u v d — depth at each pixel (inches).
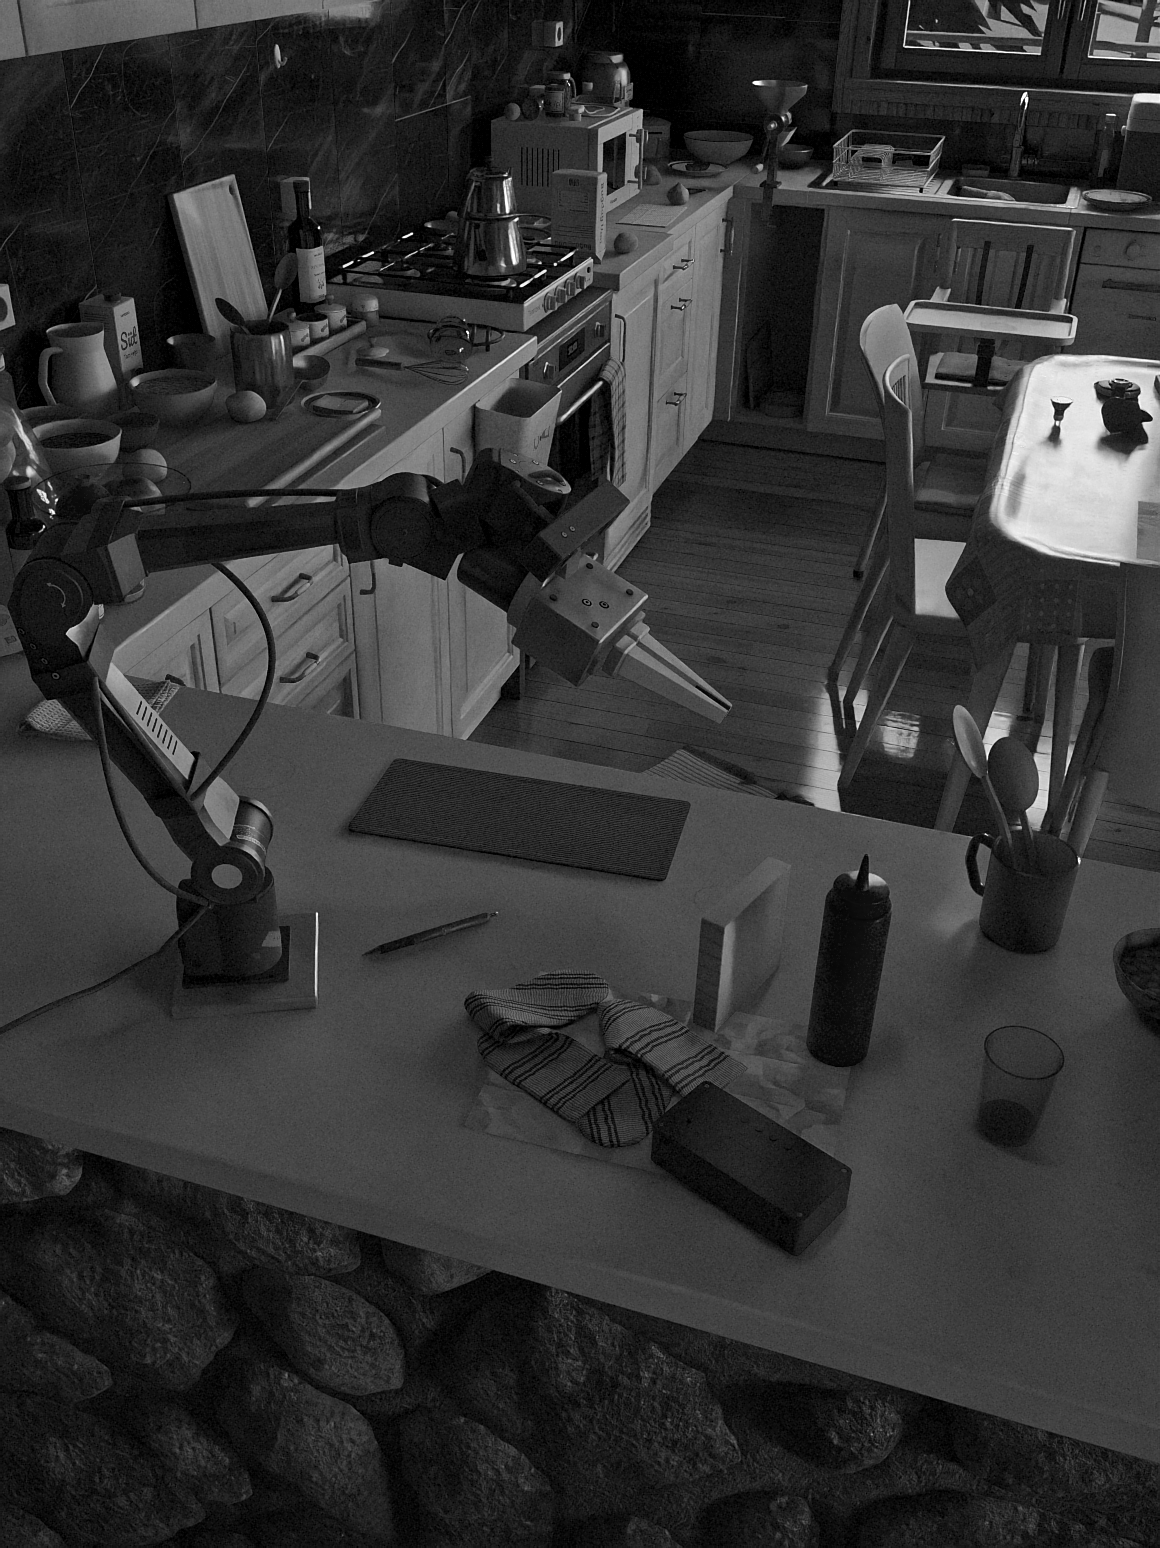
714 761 135.28
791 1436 45.80
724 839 61.83
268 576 91.73
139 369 108.27
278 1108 48.02
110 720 47.04
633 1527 51.43
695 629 158.91
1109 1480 41.71
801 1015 52.44
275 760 66.51
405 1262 47.27
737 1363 45.91
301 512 44.61
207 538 44.16
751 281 200.25
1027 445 122.49
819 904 58.08
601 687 147.28
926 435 198.50
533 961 54.71
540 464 45.40
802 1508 48.34
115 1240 52.74
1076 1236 44.18
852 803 129.91
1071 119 194.55
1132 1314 41.82
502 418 117.31
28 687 71.84
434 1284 47.45
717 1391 46.85
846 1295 42.18
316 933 55.02
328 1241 48.45
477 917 56.28
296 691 98.04
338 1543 58.56
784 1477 47.85
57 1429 61.37
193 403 102.91
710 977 50.42
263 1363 54.53
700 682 45.14
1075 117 194.29
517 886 58.69
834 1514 47.93
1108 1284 42.70
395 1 142.27
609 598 45.29
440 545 44.60
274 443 100.12
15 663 73.93
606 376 144.36
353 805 63.48
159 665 81.68
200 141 115.80
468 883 58.80
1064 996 53.62
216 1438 58.32
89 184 103.96
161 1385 57.01
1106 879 59.93
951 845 61.79
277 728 68.95
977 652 109.00
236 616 88.87
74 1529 64.32
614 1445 48.38
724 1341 44.32
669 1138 45.19
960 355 170.13
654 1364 46.77
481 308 131.03
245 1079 49.13
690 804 63.89
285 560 93.41
